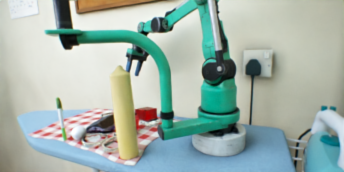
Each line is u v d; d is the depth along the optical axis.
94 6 0.882
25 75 1.231
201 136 0.474
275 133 0.571
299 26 0.594
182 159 0.457
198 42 0.733
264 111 0.690
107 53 0.921
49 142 0.570
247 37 0.661
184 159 0.457
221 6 0.673
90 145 0.520
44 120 0.761
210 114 0.466
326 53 0.581
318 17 0.571
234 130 0.481
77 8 0.918
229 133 0.481
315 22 0.576
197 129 0.439
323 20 0.567
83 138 0.558
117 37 0.363
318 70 0.599
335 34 0.563
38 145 0.562
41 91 1.197
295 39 0.606
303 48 0.602
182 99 0.812
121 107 0.433
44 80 1.161
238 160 0.444
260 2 0.623
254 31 0.648
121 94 0.428
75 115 0.808
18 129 1.411
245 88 0.699
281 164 0.422
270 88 0.666
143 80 0.871
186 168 0.422
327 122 0.388
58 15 0.336
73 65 1.032
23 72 1.233
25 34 1.143
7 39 1.229
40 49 1.115
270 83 0.662
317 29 0.578
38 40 1.106
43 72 1.149
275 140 0.529
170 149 0.505
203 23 0.475
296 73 0.625
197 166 0.428
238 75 0.700
